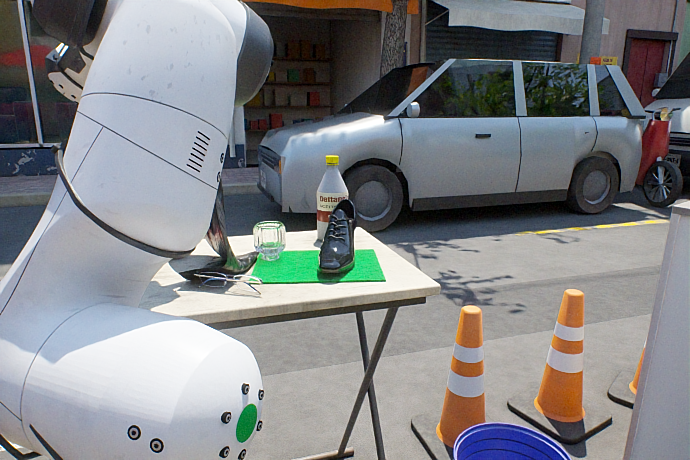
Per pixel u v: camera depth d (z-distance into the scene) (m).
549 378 1.644
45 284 0.321
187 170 0.337
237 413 0.289
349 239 1.012
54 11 0.382
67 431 0.280
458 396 1.477
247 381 0.303
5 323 0.316
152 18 0.337
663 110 5.066
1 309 0.318
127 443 0.268
